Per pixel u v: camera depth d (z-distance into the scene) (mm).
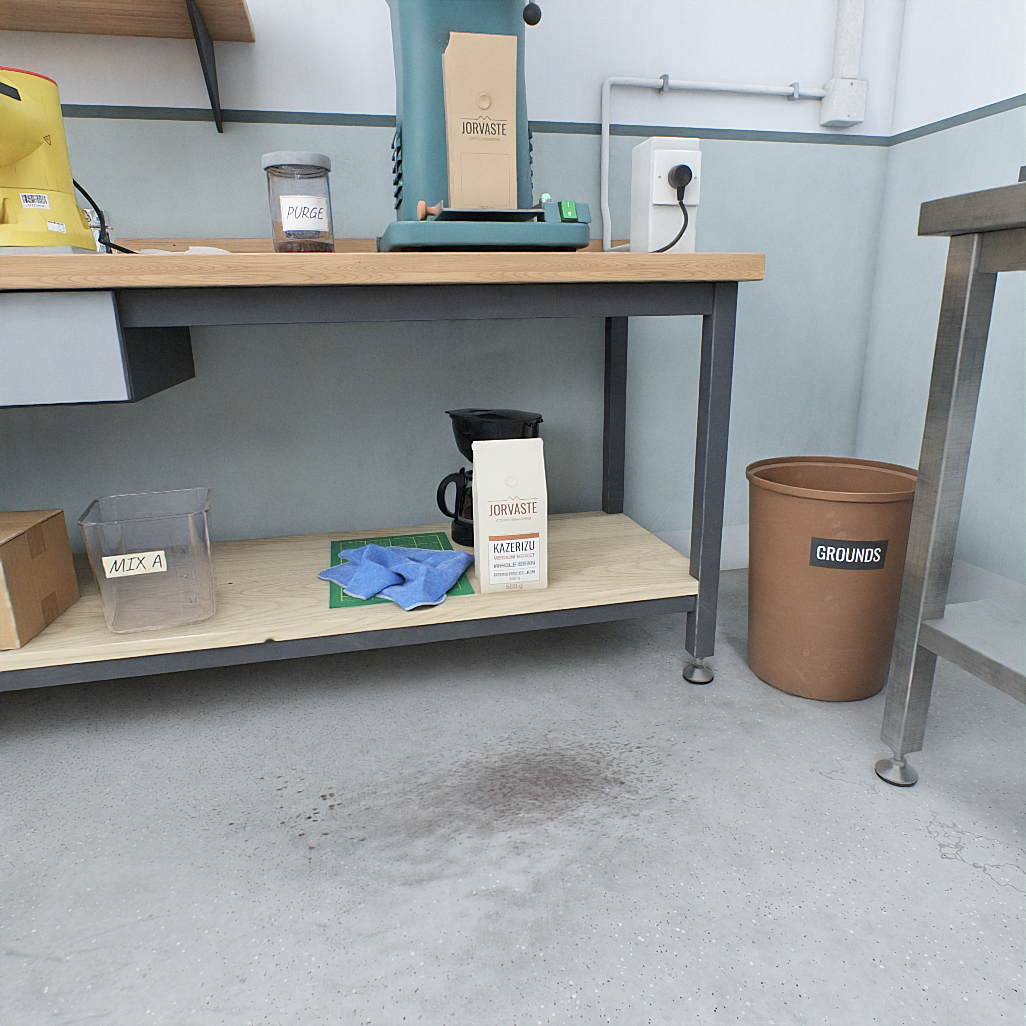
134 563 1047
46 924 803
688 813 965
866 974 725
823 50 1567
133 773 1072
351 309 1004
